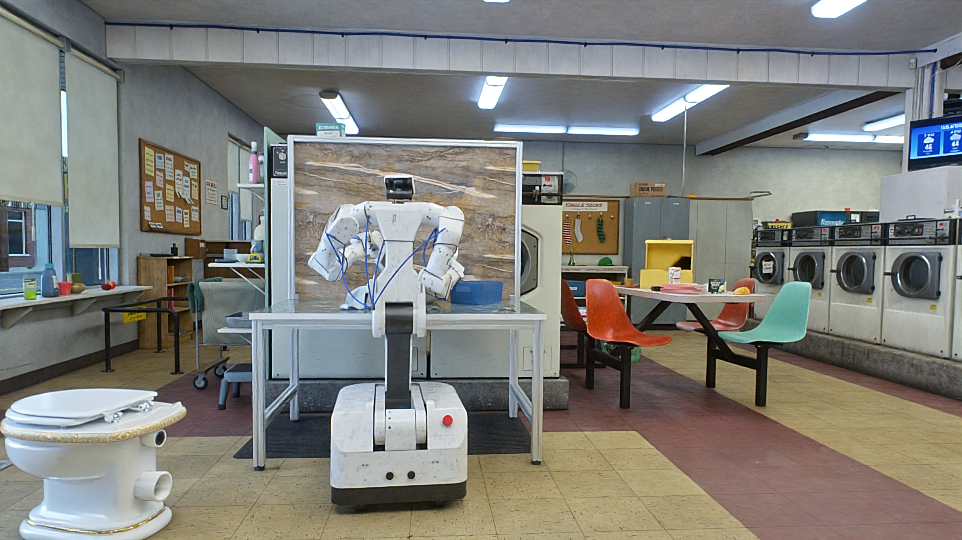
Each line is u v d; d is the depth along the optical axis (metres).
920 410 4.012
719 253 8.352
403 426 2.335
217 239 8.297
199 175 7.585
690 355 6.074
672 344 6.795
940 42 5.725
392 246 2.604
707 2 4.906
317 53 5.575
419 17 5.295
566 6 5.020
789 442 3.292
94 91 5.327
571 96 8.273
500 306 3.210
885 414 3.900
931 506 2.471
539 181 3.864
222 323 4.287
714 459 3.005
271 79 7.620
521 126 10.135
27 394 4.151
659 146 11.753
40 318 4.525
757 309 7.169
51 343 4.659
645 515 2.354
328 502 2.439
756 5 4.953
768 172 11.965
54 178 4.768
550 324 3.919
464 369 3.887
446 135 11.176
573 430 3.466
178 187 6.954
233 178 9.120
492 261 3.640
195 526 2.214
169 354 5.771
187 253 7.190
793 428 3.559
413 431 2.339
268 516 2.304
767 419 3.747
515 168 3.623
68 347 4.880
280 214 3.739
